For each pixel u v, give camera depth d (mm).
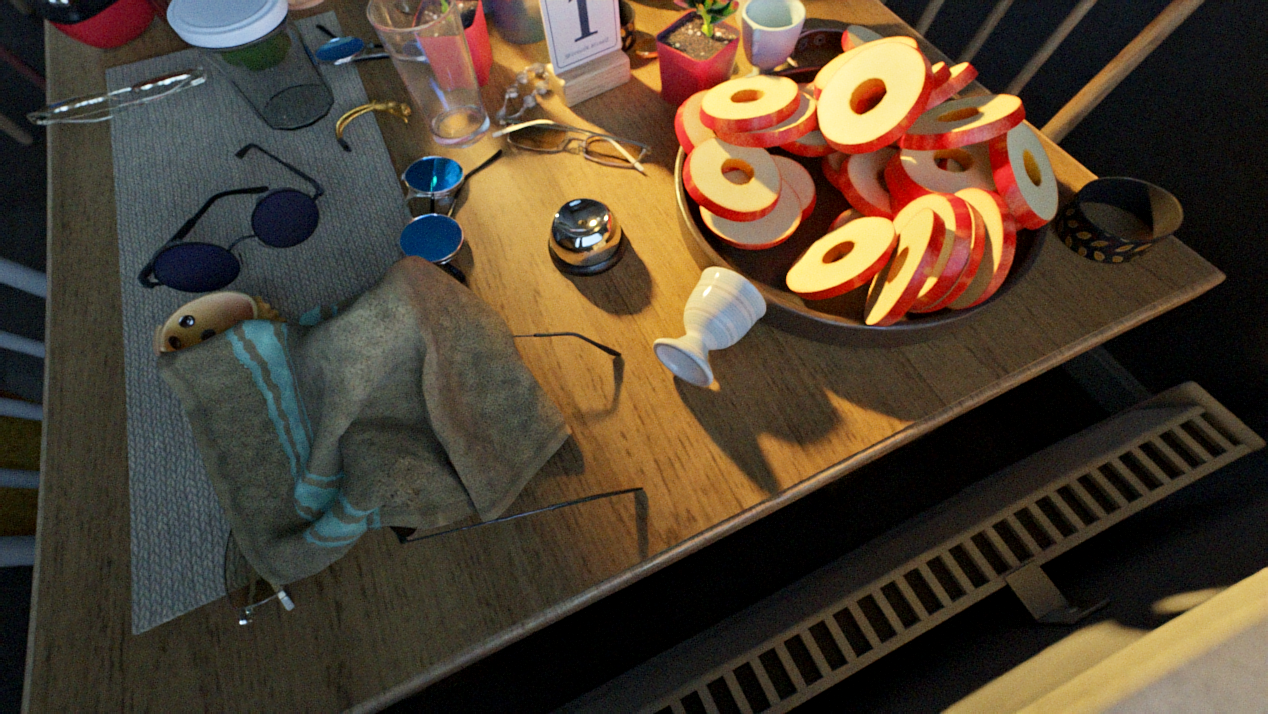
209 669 304
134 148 497
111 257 445
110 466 362
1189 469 454
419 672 299
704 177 394
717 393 368
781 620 430
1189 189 854
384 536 333
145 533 336
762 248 398
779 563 1009
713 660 416
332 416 288
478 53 496
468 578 320
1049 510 449
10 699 967
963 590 421
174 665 306
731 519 330
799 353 379
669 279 412
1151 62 835
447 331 338
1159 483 453
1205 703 196
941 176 364
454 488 306
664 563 324
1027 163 368
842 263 355
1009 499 458
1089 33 889
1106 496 451
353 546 331
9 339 569
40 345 589
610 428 359
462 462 306
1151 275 395
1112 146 922
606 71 494
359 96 519
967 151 373
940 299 331
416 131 500
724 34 460
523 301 408
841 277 344
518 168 472
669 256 422
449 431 301
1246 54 748
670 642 957
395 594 318
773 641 408
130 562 333
